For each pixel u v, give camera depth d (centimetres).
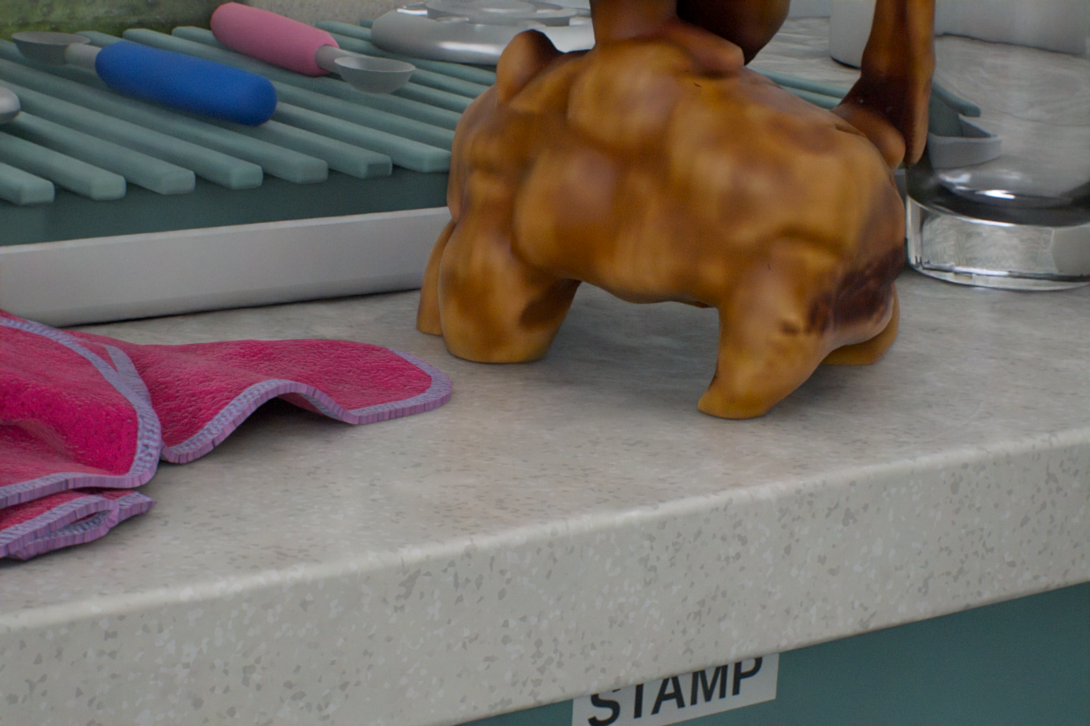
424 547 49.7
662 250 59.5
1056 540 60.3
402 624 49.6
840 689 62.4
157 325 65.2
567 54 62.2
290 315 66.9
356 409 57.8
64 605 45.4
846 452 57.3
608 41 60.7
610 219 60.2
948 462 57.6
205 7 100.2
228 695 47.6
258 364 60.1
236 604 47.3
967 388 63.3
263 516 50.8
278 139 71.9
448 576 50.0
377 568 49.0
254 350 60.6
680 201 59.2
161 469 53.5
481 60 86.3
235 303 66.8
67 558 47.8
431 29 87.1
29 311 63.2
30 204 63.3
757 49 63.8
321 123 73.9
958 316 70.7
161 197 67.5
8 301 62.8
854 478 55.9
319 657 48.7
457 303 63.1
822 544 55.7
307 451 55.3
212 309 66.7
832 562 56.1
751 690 60.5
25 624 44.9
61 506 48.2
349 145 70.3
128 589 46.4
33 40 81.6
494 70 86.9
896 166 63.3
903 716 63.9
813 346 59.0
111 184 64.4
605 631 52.7
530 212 61.1
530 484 53.8
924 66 61.9
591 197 60.4
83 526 48.4
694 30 60.7
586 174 60.5
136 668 46.4
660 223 59.5
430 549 49.7
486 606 50.7
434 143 72.8
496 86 63.2
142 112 74.2
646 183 59.7
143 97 75.8
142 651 46.3
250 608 47.5
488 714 51.4
